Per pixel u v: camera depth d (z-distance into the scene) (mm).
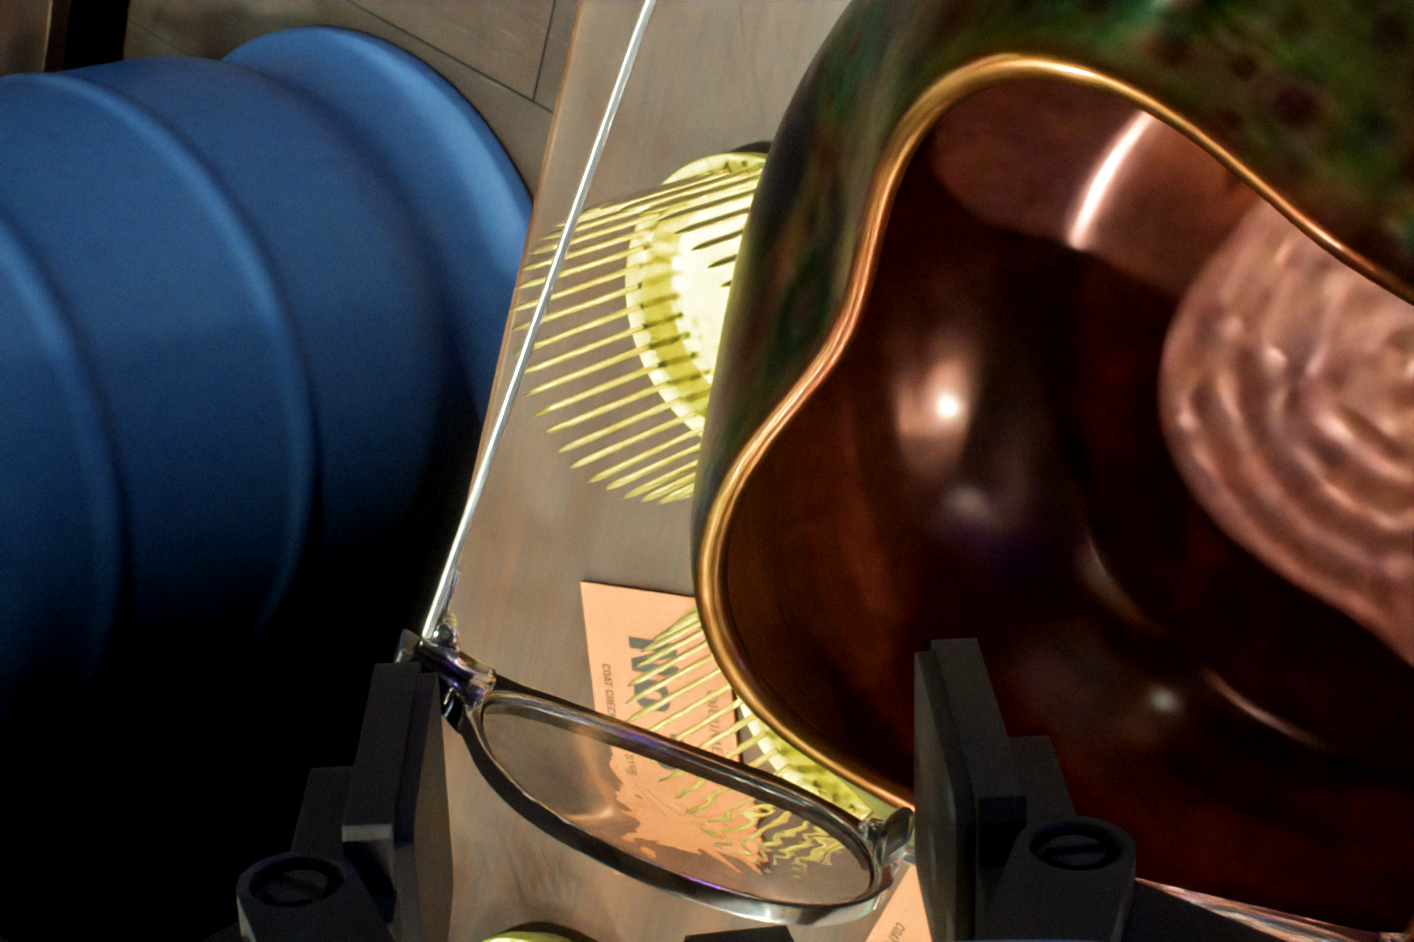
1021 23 405
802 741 474
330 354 1721
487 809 746
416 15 1929
